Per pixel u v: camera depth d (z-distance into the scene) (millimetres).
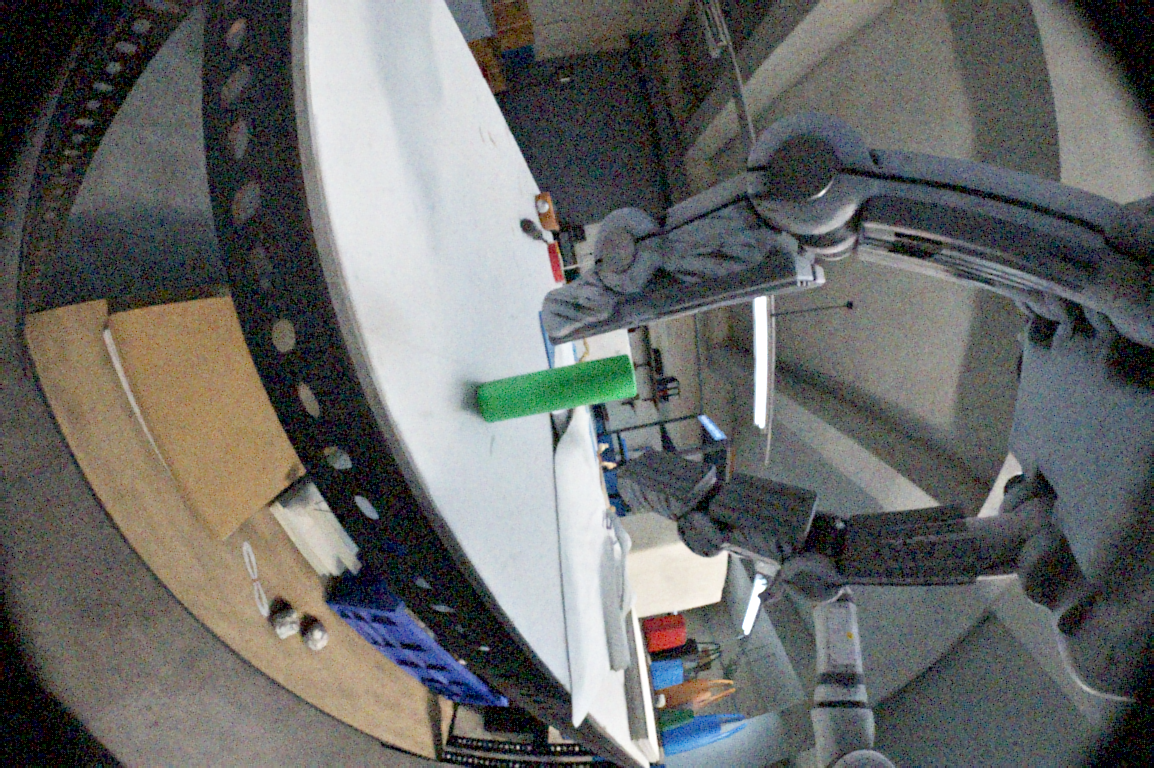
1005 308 703
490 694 587
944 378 1146
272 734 258
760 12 1300
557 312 63
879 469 1396
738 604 5258
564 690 132
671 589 854
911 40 539
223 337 302
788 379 2755
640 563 786
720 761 1655
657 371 4103
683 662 1057
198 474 238
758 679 4122
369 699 417
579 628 186
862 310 1734
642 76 2654
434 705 589
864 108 1060
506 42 1929
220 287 320
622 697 323
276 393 60
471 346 119
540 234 337
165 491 201
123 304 150
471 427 106
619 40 2581
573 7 1973
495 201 189
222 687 224
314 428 65
